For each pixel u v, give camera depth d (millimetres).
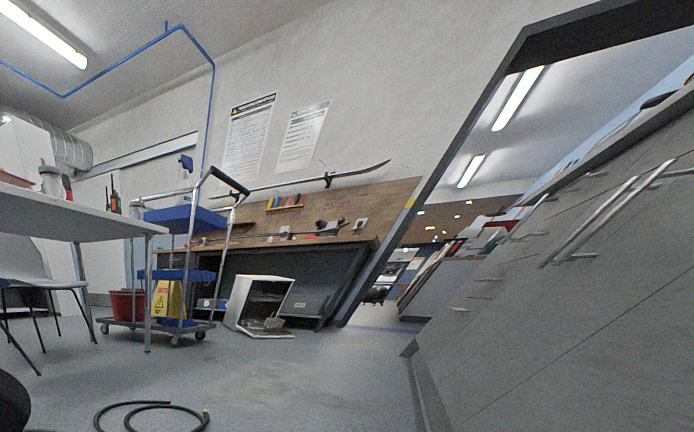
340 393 1005
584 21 1335
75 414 799
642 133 574
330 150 2069
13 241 1421
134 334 2121
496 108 2633
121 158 3033
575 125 2871
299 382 1114
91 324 1728
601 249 456
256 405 887
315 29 1784
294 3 1705
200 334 1902
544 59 1556
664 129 527
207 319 3203
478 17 1464
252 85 2101
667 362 248
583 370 326
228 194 2528
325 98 1932
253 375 1190
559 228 675
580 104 2553
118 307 1849
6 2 1693
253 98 2140
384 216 2103
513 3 1394
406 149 1862
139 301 1860
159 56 2120
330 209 2258
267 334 2035
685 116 490
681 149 437
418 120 1765
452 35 1534
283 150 2216
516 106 2532
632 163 554
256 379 1139
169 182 2933
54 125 3076
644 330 289
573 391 320
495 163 3750
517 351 484
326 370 1287
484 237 3501
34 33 1873
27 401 518
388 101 1788
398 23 1606
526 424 352
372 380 1158
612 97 2454
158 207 3168
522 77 2249
